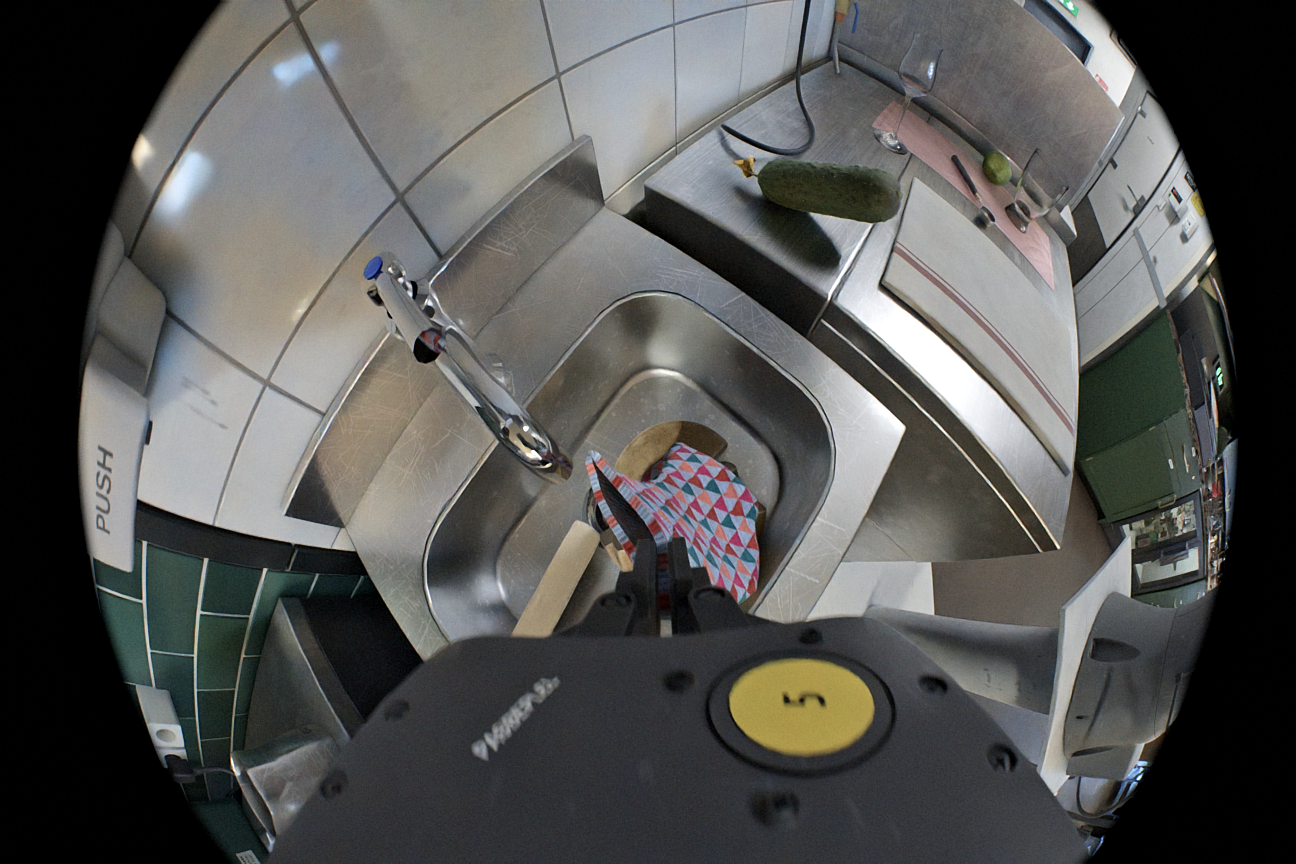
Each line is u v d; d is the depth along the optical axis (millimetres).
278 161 82
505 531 360
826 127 361
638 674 51
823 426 266
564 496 377
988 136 347
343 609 280
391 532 252
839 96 393
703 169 332
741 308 292
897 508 431
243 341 112
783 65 411
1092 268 973
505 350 292
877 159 342
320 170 111
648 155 352
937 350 264
